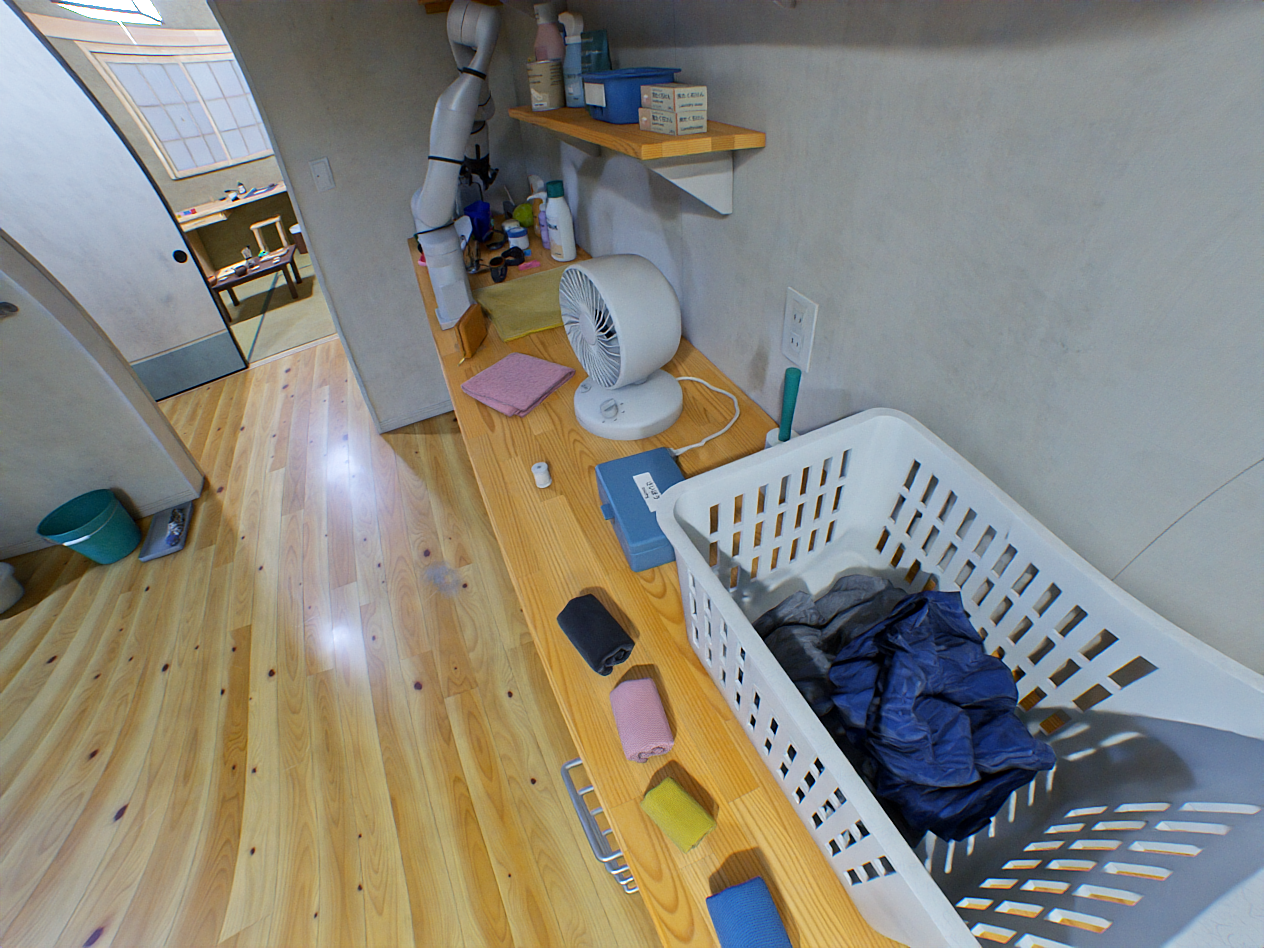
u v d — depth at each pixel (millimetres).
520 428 1005
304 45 1438
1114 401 390
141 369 2790
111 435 1882
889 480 638
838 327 728
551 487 884
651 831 493
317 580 1826
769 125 692
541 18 1025
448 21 934
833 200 642
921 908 287
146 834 1188
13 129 2077
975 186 447
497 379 1107
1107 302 372
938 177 482
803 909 421
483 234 1785
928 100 454
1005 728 395
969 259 487
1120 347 373
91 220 2300
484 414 1047
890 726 415
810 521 657
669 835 468
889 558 669
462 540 1935
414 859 1133
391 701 1473
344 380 2853
